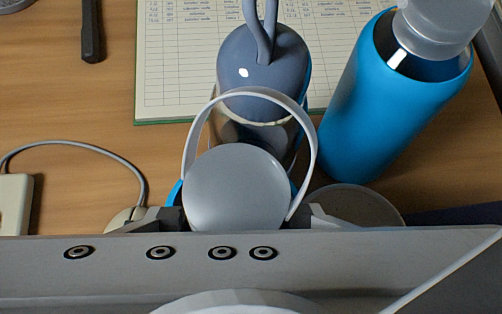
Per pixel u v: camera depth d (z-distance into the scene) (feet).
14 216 1.096
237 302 0.239
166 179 1.222
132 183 1.210
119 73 1.372
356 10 1.516
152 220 0.539
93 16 1.421
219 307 0.236
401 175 1.273
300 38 0.703
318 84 1.366
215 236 0.424
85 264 0.370
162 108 1.291
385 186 1.254
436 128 1.353
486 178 1.286
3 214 1.097
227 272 0.357
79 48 1.405
